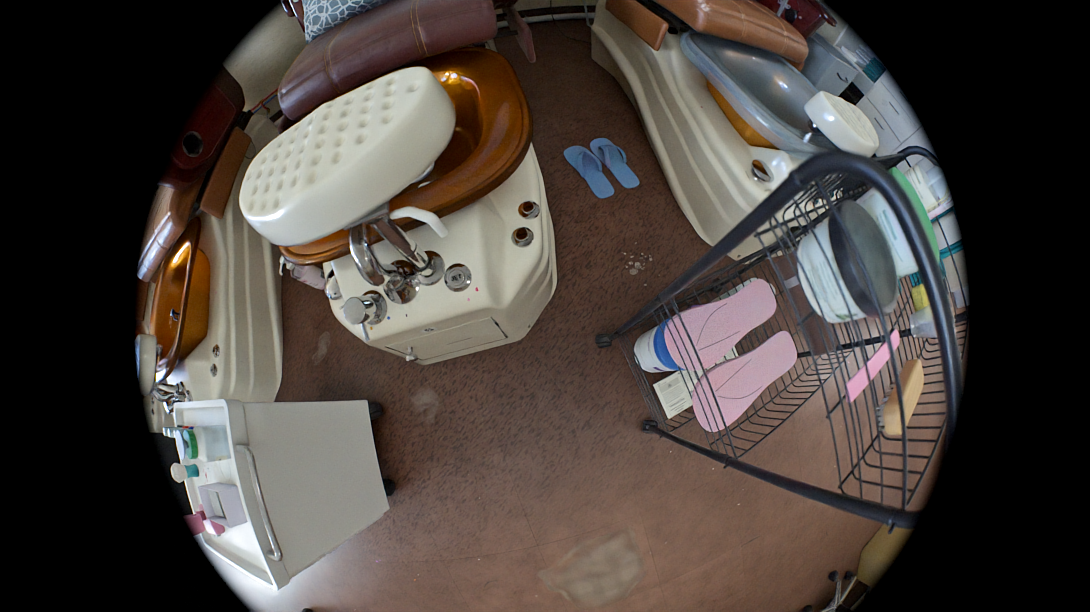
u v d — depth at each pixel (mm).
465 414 743
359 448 577
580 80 1025
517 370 768
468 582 628
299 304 808
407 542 652
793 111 603
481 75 462
